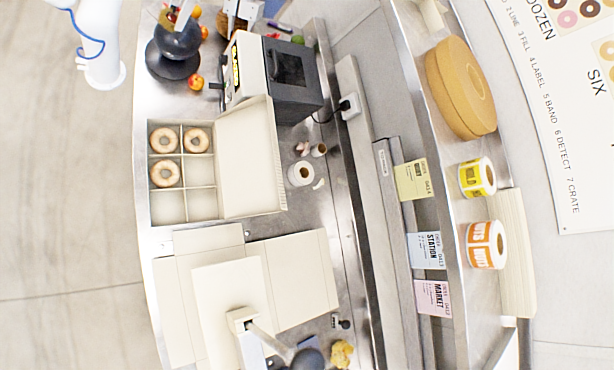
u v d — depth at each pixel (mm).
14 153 1023
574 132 453
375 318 939
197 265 682
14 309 873
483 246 397
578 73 431
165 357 602
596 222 417
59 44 1239
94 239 1205
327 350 898
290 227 934
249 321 506
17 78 1070
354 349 968
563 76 459
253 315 517
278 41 816
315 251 916
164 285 619
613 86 375
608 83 383
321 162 1084
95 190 1261
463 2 640
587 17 393
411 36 491
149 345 1226
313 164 1058
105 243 1235
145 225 665
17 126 1049
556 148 488
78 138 1251
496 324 464
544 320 499
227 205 740
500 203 502
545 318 497
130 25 1537
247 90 708
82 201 1208
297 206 971
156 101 752
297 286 844
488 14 588
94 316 1105
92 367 1019
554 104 484
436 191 442
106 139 1347
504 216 496
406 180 716
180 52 686
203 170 796
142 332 1226
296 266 860
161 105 760
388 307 885
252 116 731
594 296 411
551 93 487
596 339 392
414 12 544
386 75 904
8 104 1028
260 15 775
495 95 606
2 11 1021
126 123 1433
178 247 665
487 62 613
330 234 1029
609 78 379
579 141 445
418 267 687
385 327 895
